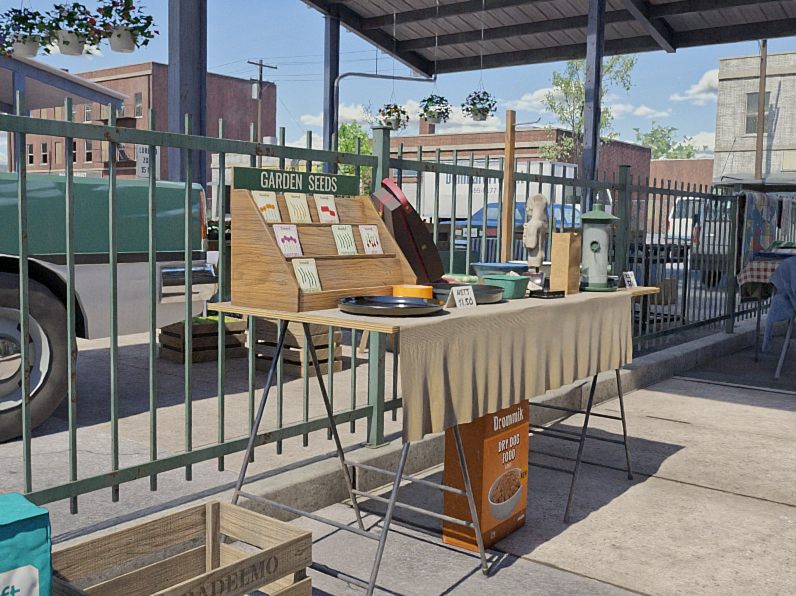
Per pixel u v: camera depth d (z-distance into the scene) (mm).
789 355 6464
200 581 1612
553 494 3056
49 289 3912
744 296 6292
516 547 2554
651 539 2642
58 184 3673
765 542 2638
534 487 3132
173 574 1964
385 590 2240
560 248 2685
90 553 1784
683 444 3790
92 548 1787
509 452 2596
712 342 6168
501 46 16194
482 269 2962
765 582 2342
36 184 3592
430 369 1939
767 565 2460
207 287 4333
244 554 1991
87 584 2153
